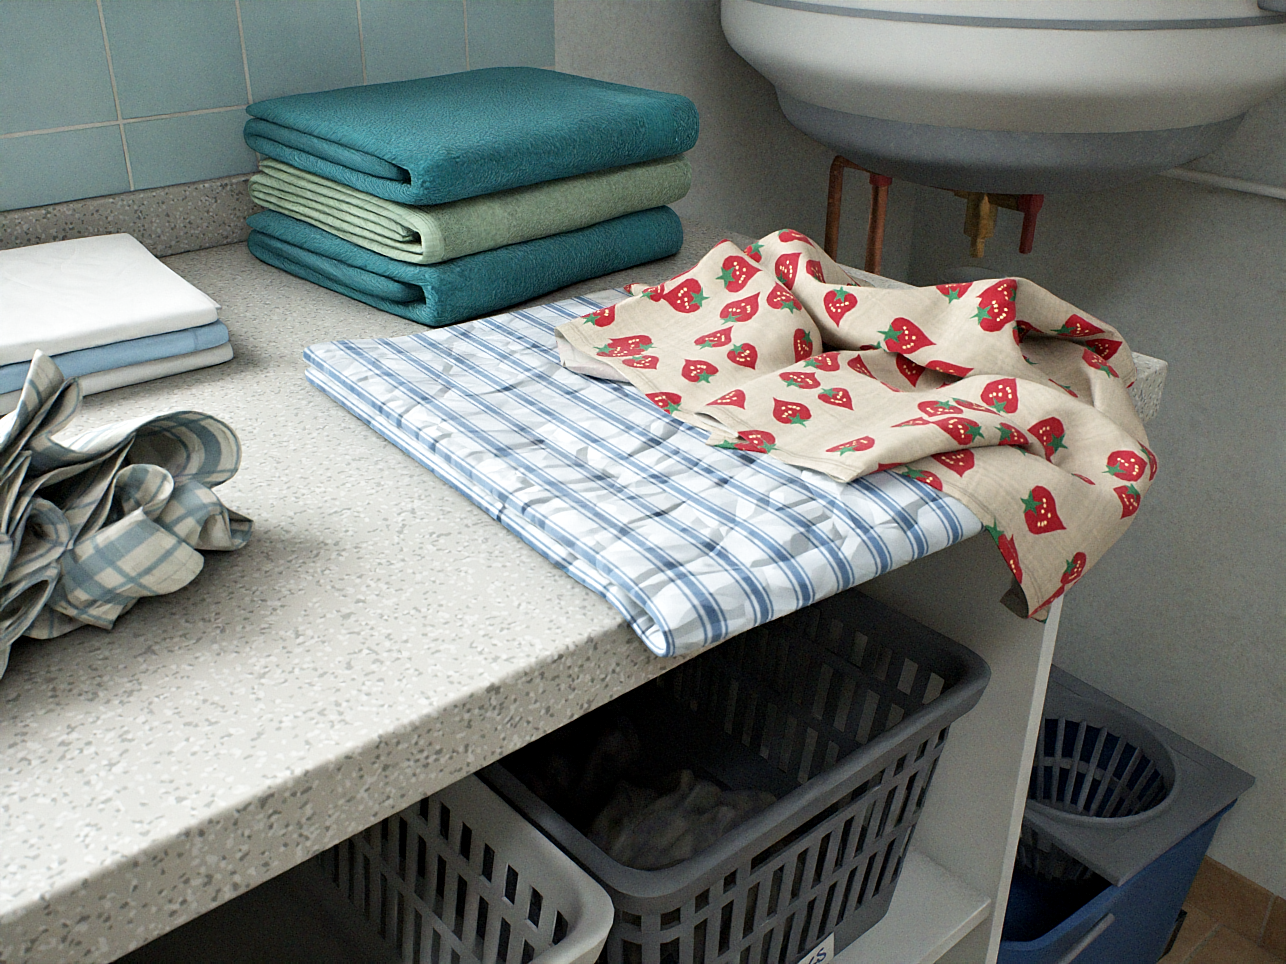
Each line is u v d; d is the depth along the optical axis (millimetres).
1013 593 660
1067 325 725
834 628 1053
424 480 624
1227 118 991
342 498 607
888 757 820
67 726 450
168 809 412
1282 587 1367
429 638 501
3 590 482
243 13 937
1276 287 1277
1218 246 1309
